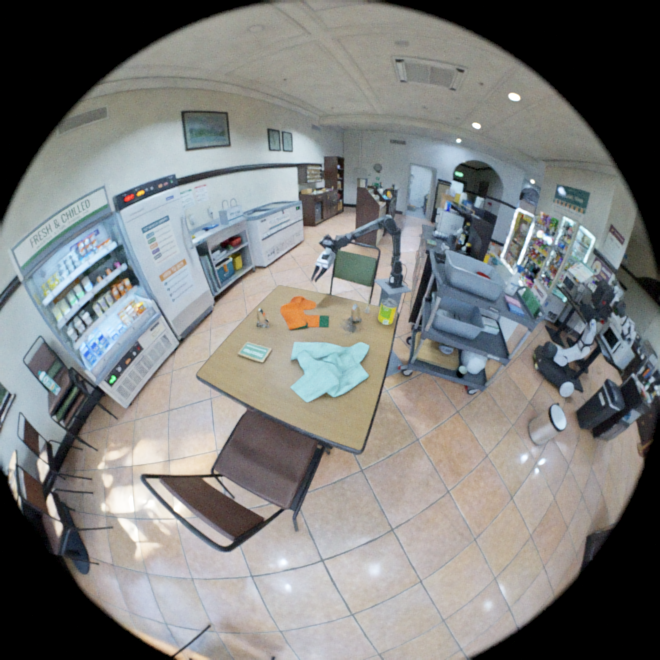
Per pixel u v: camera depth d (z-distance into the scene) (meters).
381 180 5.625
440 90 1.018
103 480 0.782
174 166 1.380
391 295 1.182
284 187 3.512
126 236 0.973
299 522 0.890
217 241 2.030
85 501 0.553
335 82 1.384
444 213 1.590
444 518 0.814
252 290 2.540
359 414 0.650
